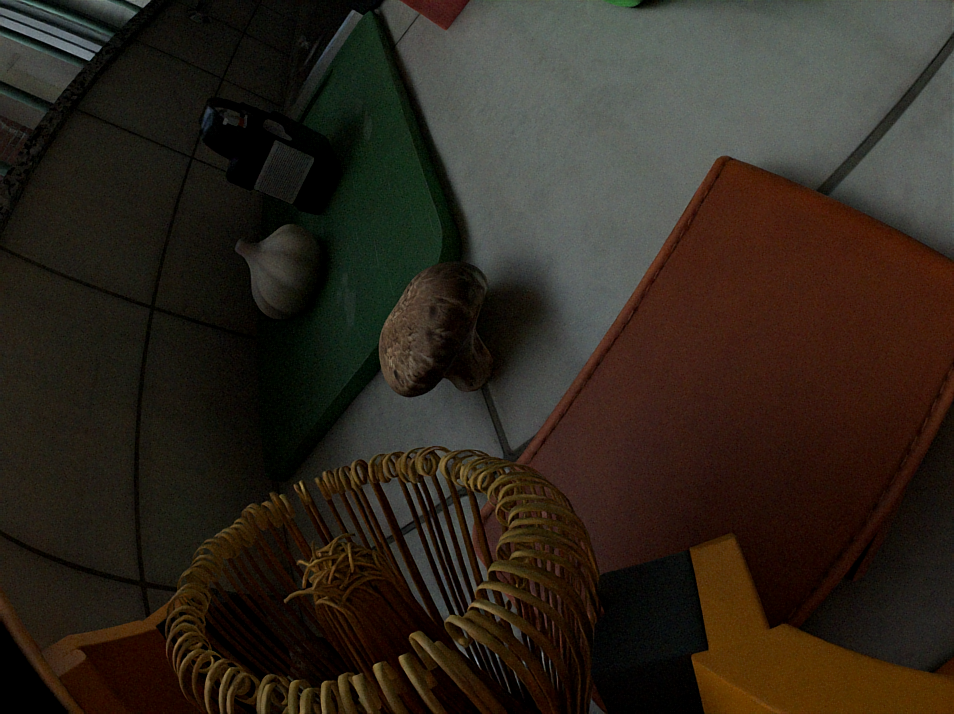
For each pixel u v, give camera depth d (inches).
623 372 3.97
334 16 21.83
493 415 6.15
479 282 5.85
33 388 6.43
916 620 2.12
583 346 5.49
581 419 4.05
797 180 4.18
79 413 7.41
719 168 4.09
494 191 7.40
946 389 2.23
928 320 2.48
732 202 3.88
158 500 8.03
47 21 15.24
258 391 11.83
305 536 8.99
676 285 3.96
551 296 6.03
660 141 5.49
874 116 3.66
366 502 2.92
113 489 7.16
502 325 6.48
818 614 2.84
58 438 6.50
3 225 6.94
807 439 2.82
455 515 6.11
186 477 9.05
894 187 3.43
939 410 2.22
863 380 2.69
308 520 9.03
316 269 10.00
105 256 10.43
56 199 9.46
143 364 9.87
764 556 2.66
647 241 5.27
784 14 4.60
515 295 6.47
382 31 13.62
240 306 13.89
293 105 20.65
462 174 8.16
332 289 9.65
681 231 4.12
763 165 4.48
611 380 4.02
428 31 11.35
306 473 9.52
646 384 3.80
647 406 3.72
